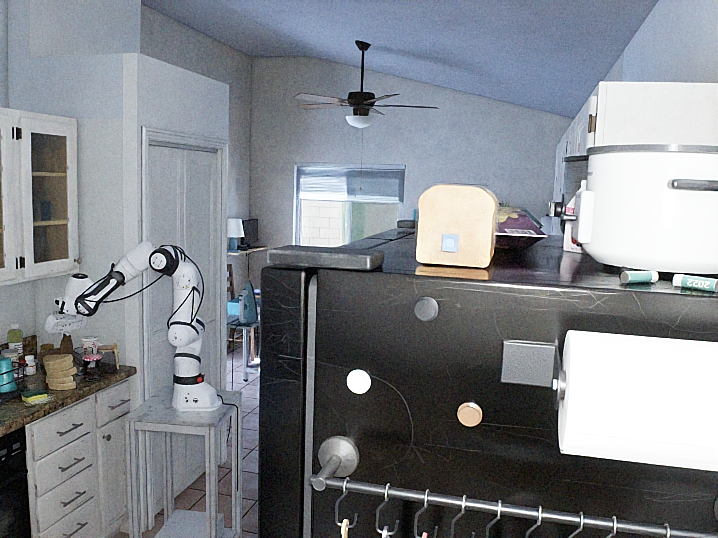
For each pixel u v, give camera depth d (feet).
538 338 2.343
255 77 23.272
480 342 2.402
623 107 4.986
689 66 6.028
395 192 22.521
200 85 11.320
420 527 2.556
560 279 2.458
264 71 23.153
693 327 2.195
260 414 2.688
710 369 1.848
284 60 22.903
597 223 2.800
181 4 16.366
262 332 2.637
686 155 2.489
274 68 23.039
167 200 10.723
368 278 2.487
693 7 5.959
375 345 2.513
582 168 3.989
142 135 9.669
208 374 12.615
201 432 8.315
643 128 4.965
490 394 2.415
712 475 2.235
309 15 14.935
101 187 9.858
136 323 9.985
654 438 1.847
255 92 23.342
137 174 9.664
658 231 2.563
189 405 8.784
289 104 23.054
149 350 10.261
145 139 9.703
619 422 1.870
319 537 2.684
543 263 2.999
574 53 11.705
